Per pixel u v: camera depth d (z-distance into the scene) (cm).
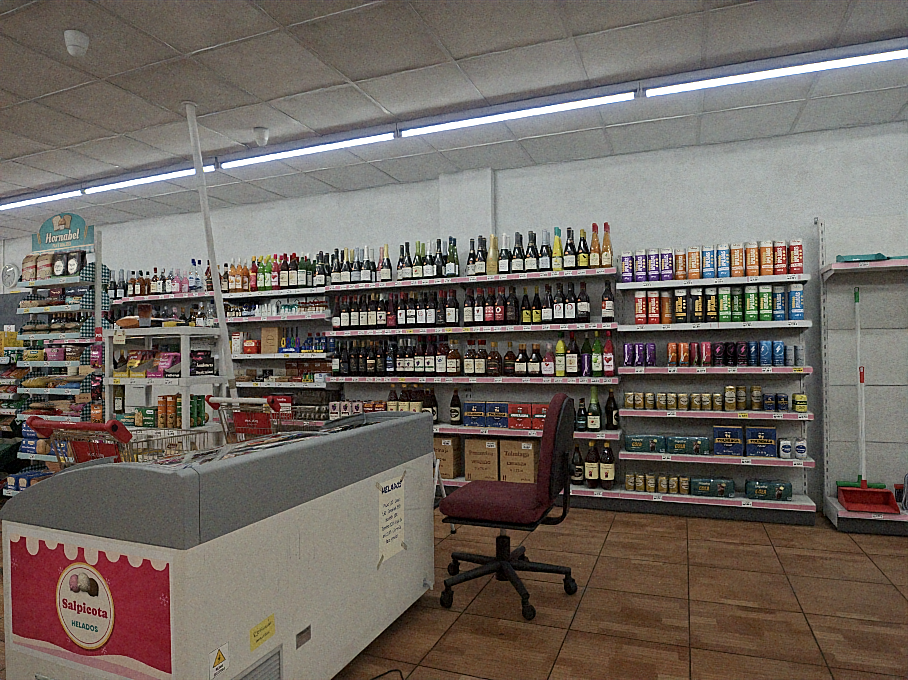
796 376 381.4
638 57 294.3
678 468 407.7
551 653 211.2
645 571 289.3
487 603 255.2
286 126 378.9
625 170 439.1
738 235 410.0
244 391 559.0
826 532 343.6
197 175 343.4
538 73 311.0
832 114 365.7
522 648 215.3
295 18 256.1
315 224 540.7
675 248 425.5
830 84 323.5
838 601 248.4
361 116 364.9
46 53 278.8
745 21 261.2
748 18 258.7
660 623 233.0
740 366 377.1
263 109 351.8
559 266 420.6
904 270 359.8
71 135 384.8
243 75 308.0
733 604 248.8
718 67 302.9
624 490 401.8
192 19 254.6
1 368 431.1
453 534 354.7
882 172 378.0
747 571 286.0
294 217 549.5
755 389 379.3
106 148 411.0
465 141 411.1
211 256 350.1
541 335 444.8
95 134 384.2
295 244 548.6
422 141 408.8
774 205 401.7
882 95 337.0
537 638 222.8
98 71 298.8
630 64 301.6
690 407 395.4
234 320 523.8
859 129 383.0
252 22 258.3
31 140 391.5
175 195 535.9
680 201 424.5
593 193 447.7
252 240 567.4
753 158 406.8
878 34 270.4
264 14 251.6
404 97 338.8
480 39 276.2
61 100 331.5
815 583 268.6
